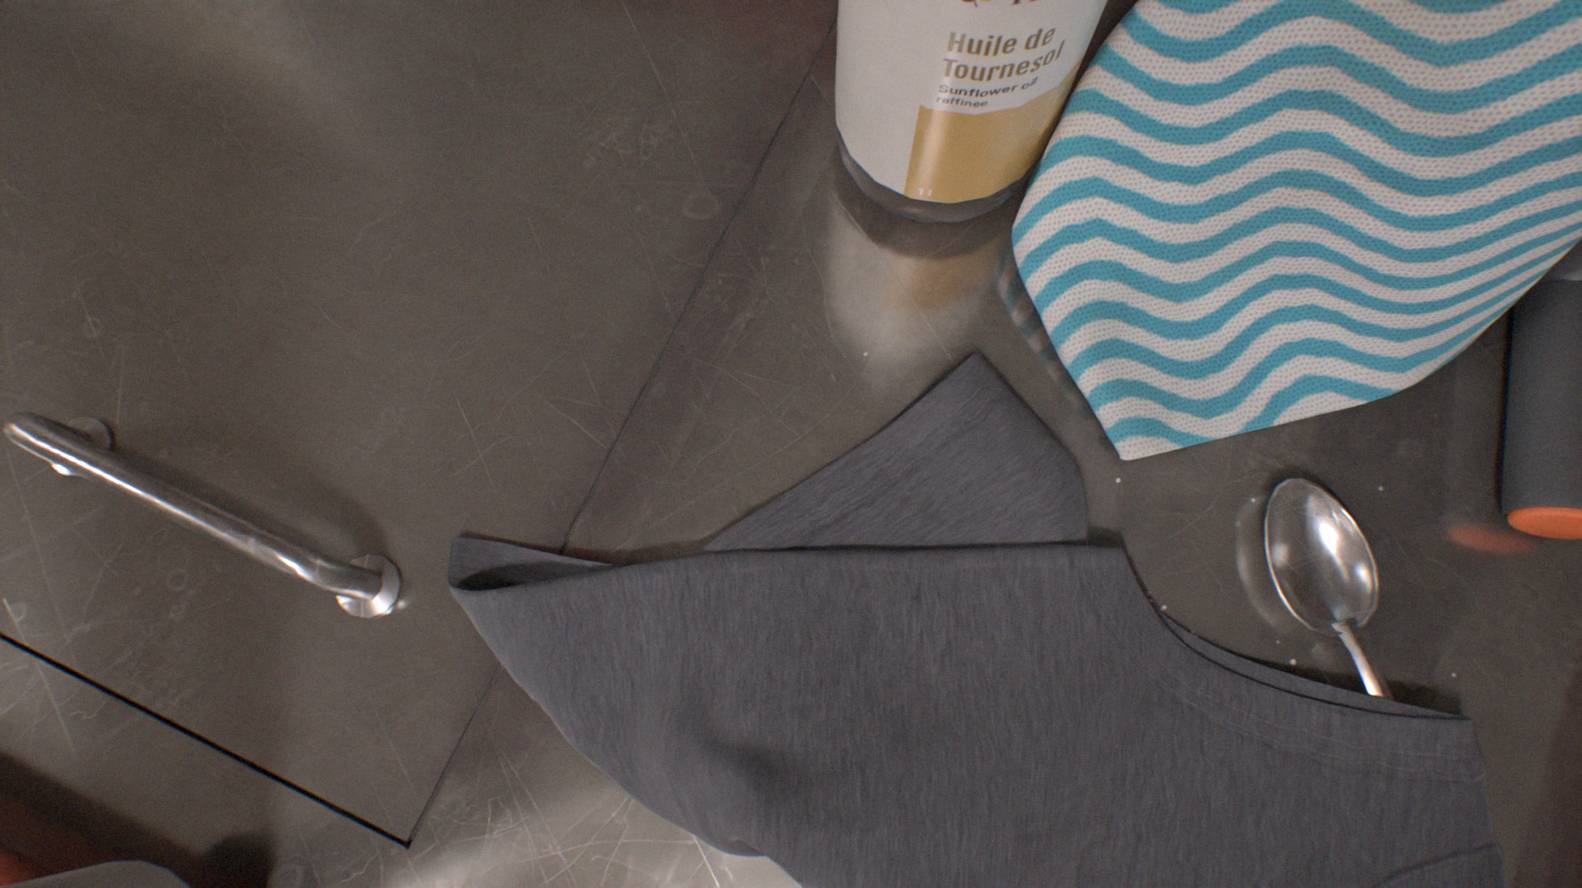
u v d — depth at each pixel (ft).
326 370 1.318
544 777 1.193
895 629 1.170
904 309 1.325
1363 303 1.209
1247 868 1.128
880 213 1.358
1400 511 1.252
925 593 1.187
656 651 1.170
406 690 1.220
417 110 1.406
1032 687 1.126
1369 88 0.988
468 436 1.294
